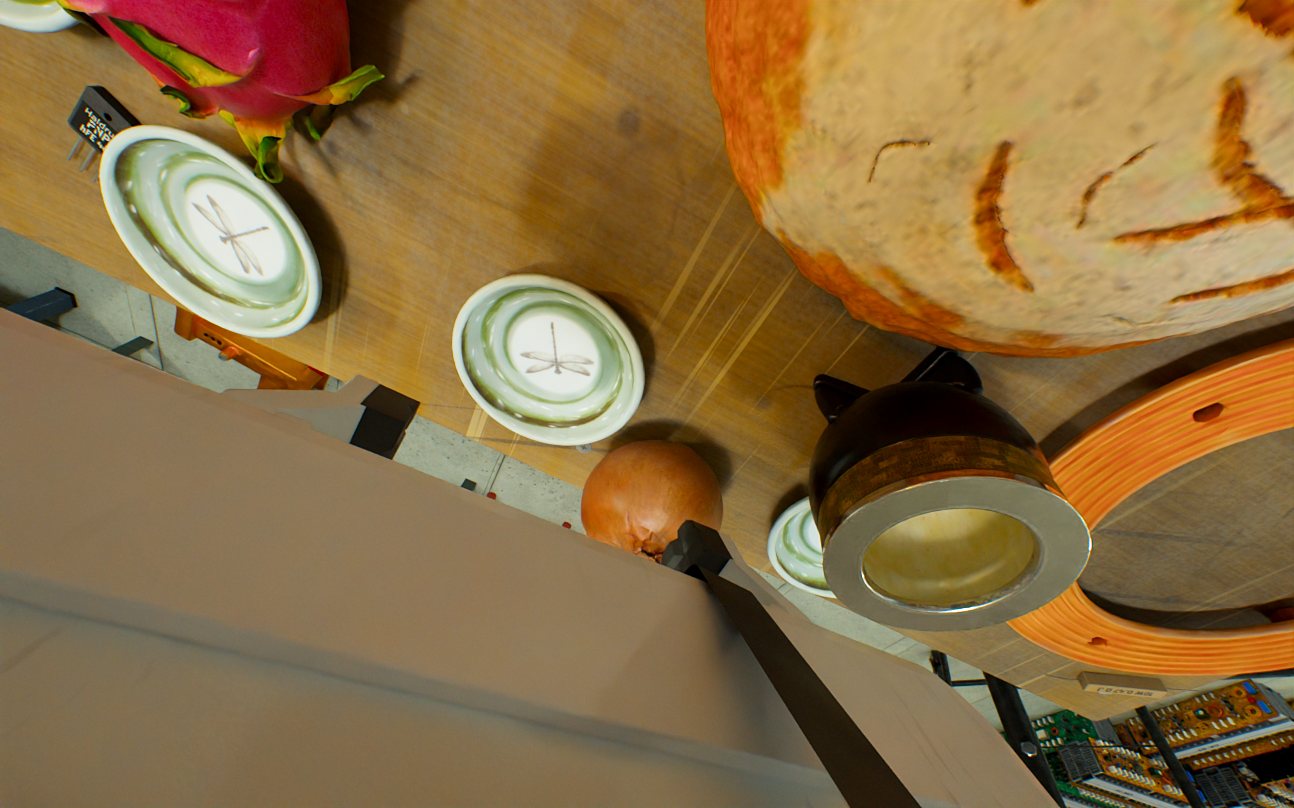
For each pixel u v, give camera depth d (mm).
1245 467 253
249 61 149
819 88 122
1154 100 100
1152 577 306
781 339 246
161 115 223
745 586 133
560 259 237
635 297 244
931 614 197
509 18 185
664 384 271
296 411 89
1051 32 98
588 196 219
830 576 192
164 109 221
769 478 301
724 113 158
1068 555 169
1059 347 160
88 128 226
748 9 127
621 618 73
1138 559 299
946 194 126
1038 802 92
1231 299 132
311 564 53
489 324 250
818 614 1763
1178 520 278
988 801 84
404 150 218
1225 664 315
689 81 189
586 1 179
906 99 113
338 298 268
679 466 247
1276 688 1658
